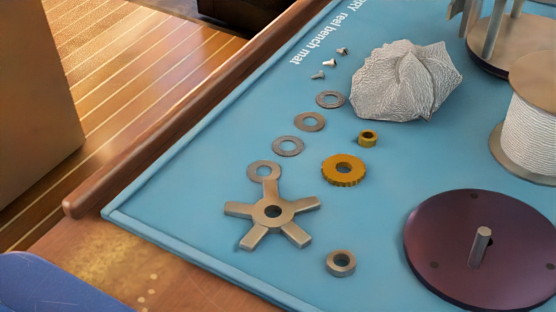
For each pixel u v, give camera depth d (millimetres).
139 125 1735
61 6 2195
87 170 1614
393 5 501
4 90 1372
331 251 329
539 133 343
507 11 490
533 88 340
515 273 308
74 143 1625
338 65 445
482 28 455
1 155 1433
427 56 404
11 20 1319
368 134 388
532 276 306
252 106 415
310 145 387
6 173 1466
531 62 357
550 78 346
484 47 423
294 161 378
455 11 428
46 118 1509
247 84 427
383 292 311
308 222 344
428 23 481
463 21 438
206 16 2115
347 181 359
